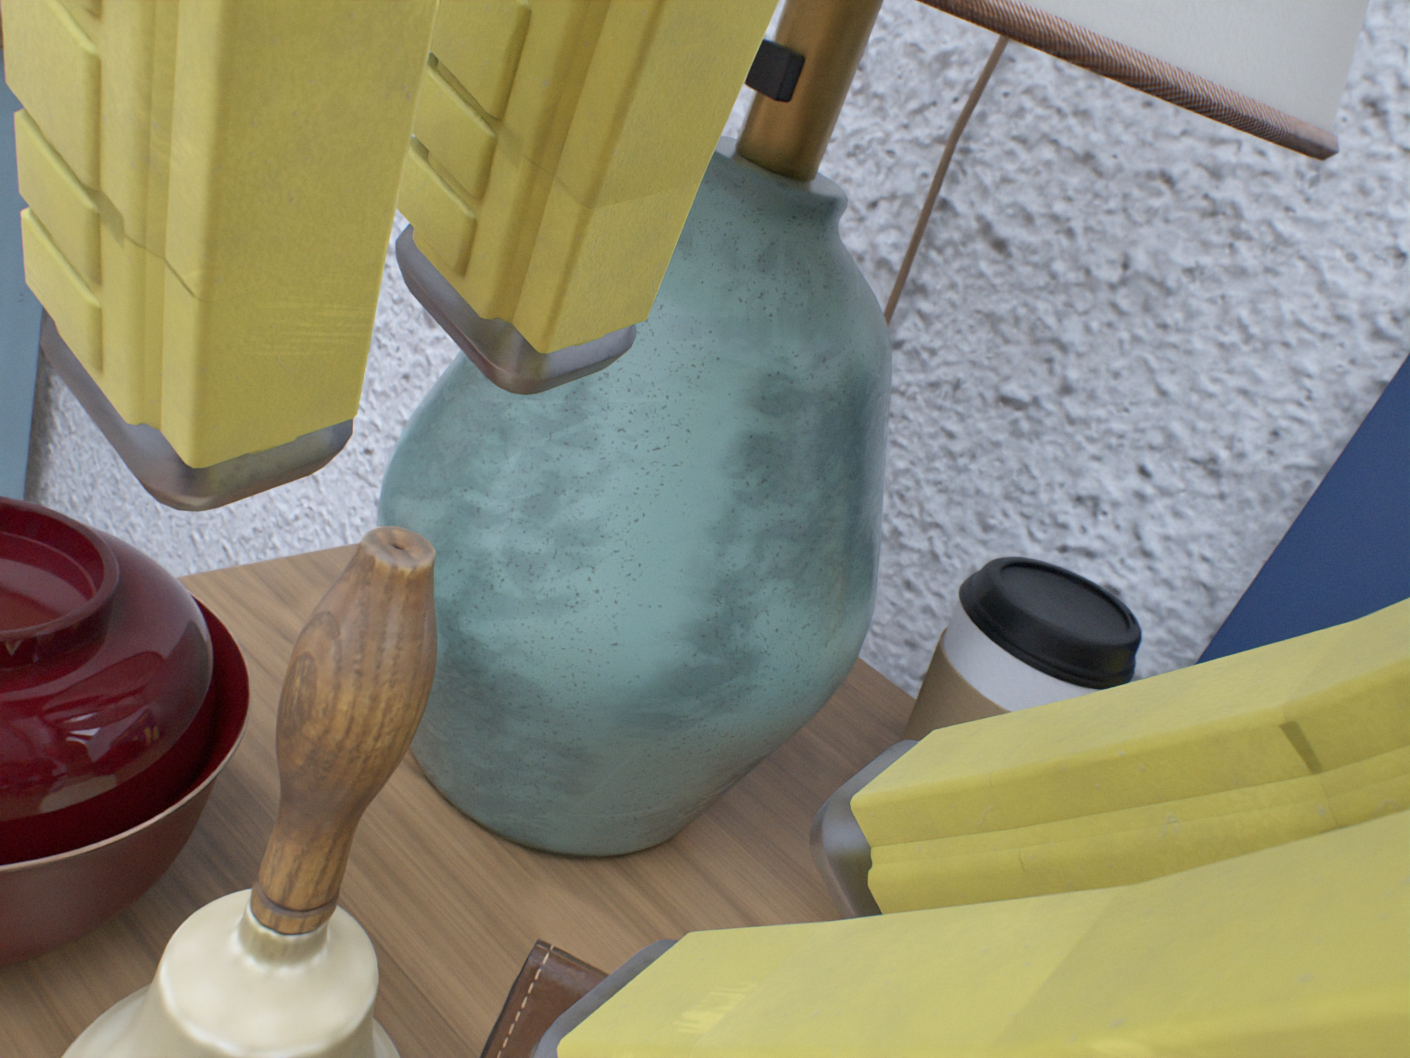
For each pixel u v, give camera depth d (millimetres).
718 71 88
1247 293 455
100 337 80
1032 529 522
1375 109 420
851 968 63
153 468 83
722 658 324
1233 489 470
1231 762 70
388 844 370
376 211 75
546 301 97
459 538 325
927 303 535
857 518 344
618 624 315
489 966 345
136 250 72
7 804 247
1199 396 472
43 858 248
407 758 405
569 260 93
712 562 317
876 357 335
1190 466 478
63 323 83
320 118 66
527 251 96
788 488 320
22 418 1029
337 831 234
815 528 330
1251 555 470
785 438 316
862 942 65
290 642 434
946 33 509
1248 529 469
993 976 53
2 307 965
